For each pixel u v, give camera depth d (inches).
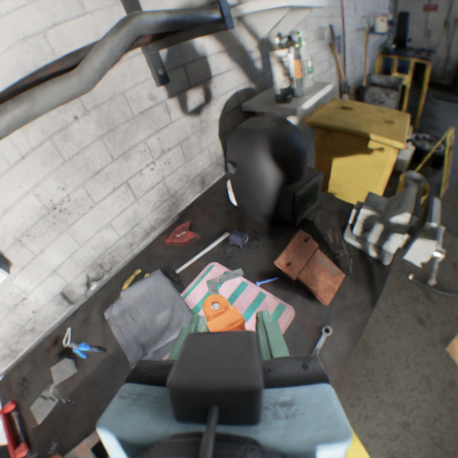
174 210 31.40
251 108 28.84
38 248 21.28
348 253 18.72
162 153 25.75
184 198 31.54
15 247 19.55
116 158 22.47
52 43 13.08
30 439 16.44
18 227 18.98
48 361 22.68
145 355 19.54
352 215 18.58
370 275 16.42
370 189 35.61
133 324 22.46
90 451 13.46
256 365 2.51
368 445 23.67
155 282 24.27
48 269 23.06
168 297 22.84
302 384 2.79
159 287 23.89
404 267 41.64
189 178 30.37
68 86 10.04
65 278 25.02
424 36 74.72
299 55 21.22
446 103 72.99
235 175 22.61
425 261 12.60
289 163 18.17
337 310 16.05
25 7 10.01
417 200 12.12
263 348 4.61
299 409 2.31
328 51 38.92
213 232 27.04
